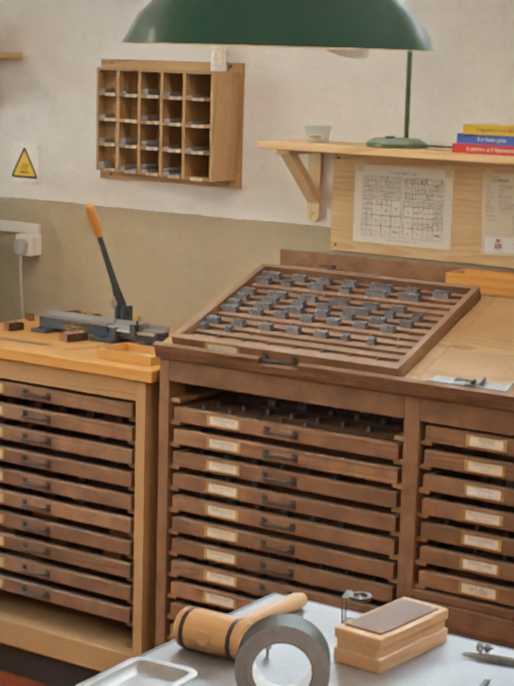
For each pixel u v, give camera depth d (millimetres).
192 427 4246
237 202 4714
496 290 4139
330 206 4544
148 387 4246
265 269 4445
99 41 4912
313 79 4521
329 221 4552
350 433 4048
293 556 4052
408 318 4070
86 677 4528
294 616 2171
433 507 3815
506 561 3822
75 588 4624
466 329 3991
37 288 5176
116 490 4487
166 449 4223
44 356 4395
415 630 2372
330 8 1617
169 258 4874
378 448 3876
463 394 3706
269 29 1598
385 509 4021
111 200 4966
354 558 3954
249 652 2139
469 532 3772
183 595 4261
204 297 4822
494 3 4196
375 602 4038
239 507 4138
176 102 4730
